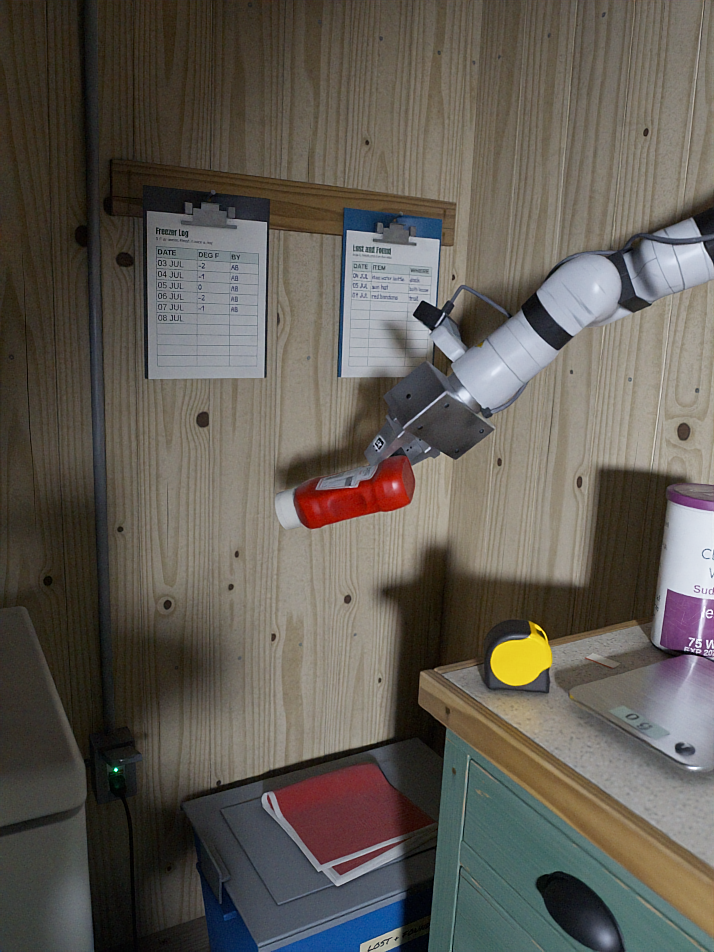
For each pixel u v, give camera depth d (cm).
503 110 150.2
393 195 149.8
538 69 141.0
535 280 146.3
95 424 130.6
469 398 87.8
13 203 118.9
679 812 63.9
